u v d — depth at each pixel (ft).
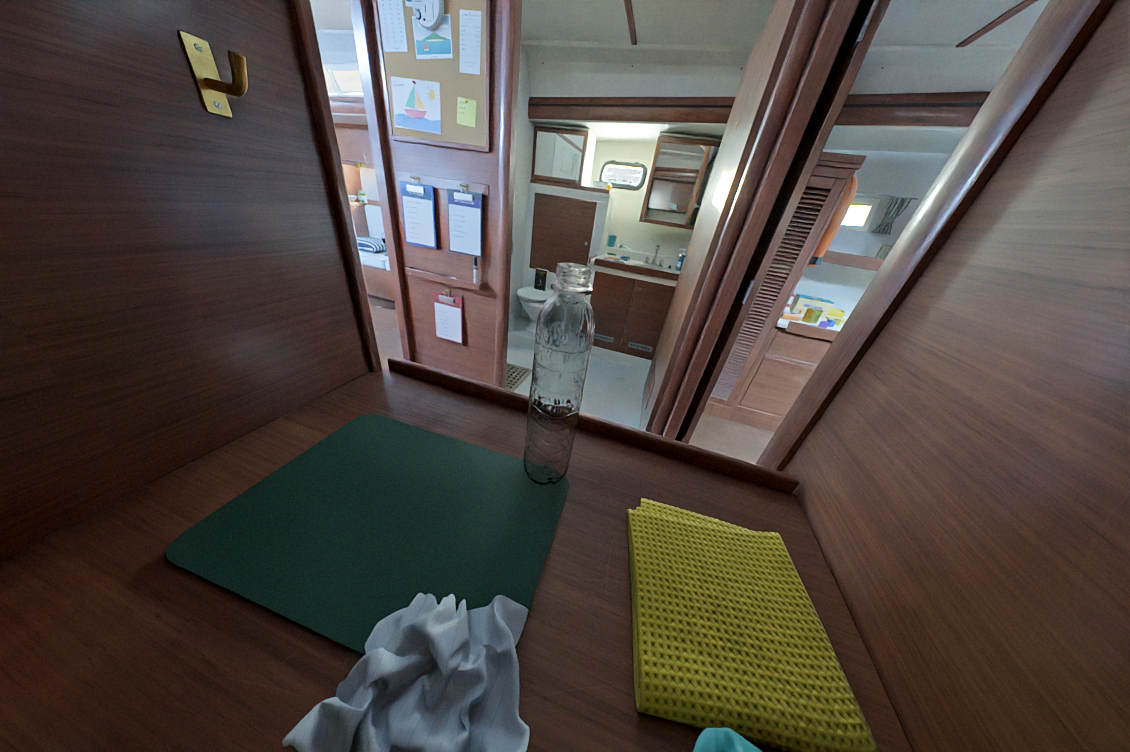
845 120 5.161
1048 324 0.627
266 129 0.979
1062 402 0.577
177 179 0.832
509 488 1.080
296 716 0.580
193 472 0.985
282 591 0.735
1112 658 0.454
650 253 8.774
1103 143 0.620
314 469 1.041
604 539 0.974
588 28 5.431
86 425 0.796
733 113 4.662
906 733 0.675
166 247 0.845
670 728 0.632
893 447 0.892
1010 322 0.693
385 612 0.727
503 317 4.660
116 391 0.828
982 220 0.817
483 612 0.747
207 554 0.781
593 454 1.303
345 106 8.704
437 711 0.586
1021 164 0.760
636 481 1.204
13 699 0.554
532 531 0.952
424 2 3.172
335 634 0.680
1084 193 0.628
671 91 6.066
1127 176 0.574
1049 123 0.724
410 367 1.605
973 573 0.637
